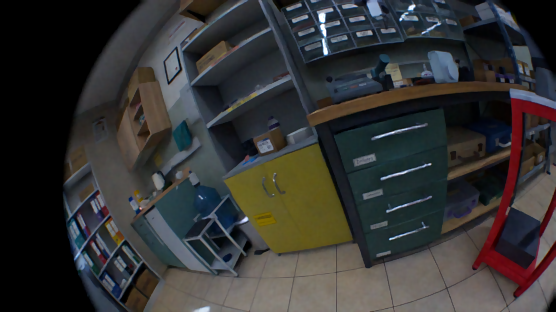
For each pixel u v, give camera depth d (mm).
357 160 541
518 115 168
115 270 538
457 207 706
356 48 664
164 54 655
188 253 1047
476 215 659
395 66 701
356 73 869
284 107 982
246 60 748
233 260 1142
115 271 531
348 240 1038
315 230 1008
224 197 1357
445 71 368
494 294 323
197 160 1230
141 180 1401
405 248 754
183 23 518
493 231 381
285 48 639
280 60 821
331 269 957
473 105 779
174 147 1167
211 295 957
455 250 682
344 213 936
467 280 496
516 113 172
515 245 292
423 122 456
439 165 524
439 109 424
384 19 356
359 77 602
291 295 859
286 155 780
